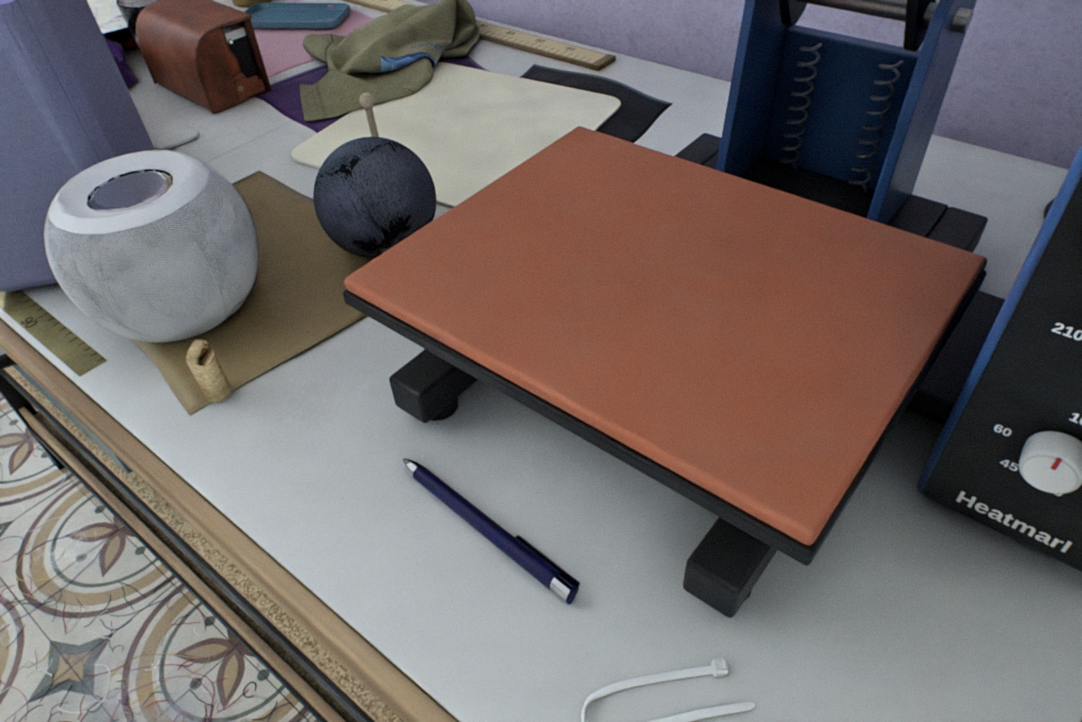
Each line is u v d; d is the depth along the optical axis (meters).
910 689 0.367
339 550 0.439
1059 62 0.675
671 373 0.380
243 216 0.556
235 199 0.554
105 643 1.345
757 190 0.499
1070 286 0.312
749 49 0.552
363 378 0.542
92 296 0.515
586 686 0.376
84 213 0.510
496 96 0.859
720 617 0.399
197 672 1.298
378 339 0.572
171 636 1.348
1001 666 0.373
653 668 0.381
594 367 0.386
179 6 0.880
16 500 1.586
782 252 0.449
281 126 0.839
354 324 0.586
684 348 0.393
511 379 0.391
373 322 0.587
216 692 1.272
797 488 0.326
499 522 0.448
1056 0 0.652
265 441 0.503
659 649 0.388
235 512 0.462
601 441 0.366
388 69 0.904
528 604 0.409
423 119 0.826
